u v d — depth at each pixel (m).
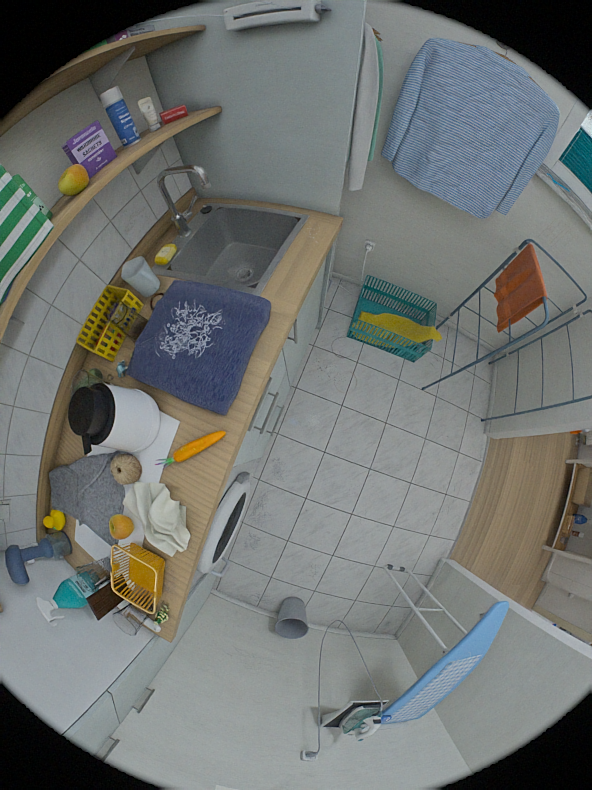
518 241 0.632
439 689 0.317
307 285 0.580
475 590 0.795
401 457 1.376
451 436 1.394
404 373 1.470
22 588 0.176
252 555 1.271
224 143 0.414
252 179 0.560
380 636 1.093
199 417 0.521
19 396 0.331
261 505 1.331
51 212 0.181
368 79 0.169
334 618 1.174
